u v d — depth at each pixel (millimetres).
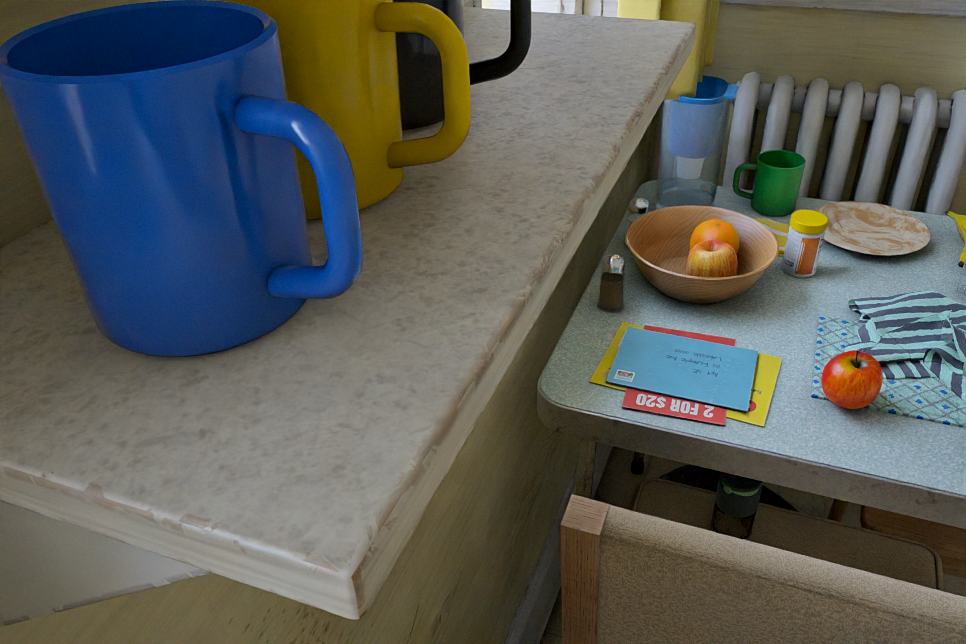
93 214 242
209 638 566
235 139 242
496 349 278
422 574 957
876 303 1222
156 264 250
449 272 316
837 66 1645
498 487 1201
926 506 961
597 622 796
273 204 263
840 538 1226
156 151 231
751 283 1229
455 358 271
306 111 230
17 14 344
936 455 989
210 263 255
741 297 1279
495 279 310
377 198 358
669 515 1273
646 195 1572
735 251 1293
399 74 409
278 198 265
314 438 242
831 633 672
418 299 301
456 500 1026
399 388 260
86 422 251
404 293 305
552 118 440
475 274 314
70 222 249
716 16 1403
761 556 673
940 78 1590
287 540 211
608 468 2027
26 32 257
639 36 554
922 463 979
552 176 382
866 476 970
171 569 278
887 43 1590
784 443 1014
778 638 707
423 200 366
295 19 301
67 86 218
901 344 1149
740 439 1023
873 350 1124
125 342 273
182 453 239
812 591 655
